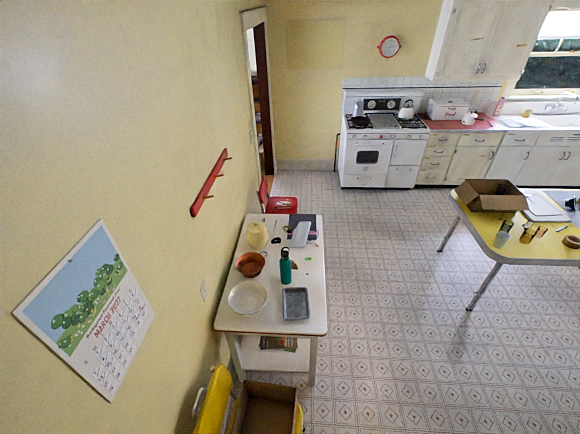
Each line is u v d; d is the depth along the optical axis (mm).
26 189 544
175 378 1186
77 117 660
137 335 903
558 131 3346
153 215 994
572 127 3392
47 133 585
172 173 1127
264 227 1967
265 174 4509
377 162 3720
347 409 1927
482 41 3138
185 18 1218
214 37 1589
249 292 1731
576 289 2638
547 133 3369
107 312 764
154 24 978
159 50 1013
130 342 867
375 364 2156
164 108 1056
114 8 777
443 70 3338
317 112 4043
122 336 829
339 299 2625
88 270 695
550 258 1949
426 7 3231
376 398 1974
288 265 1674
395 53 3493
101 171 740
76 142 659
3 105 500
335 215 3629
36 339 569
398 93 3683
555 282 2707
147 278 963
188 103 1264
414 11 3261
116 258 796
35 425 571
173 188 1138
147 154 950
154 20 977
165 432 1109
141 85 909
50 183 594
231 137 1976
